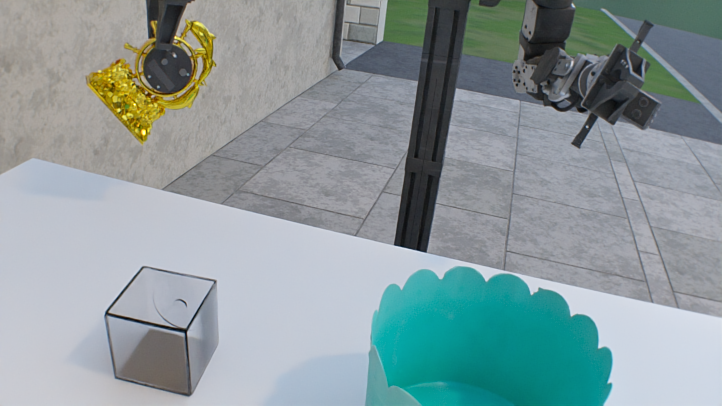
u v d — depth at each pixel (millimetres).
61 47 1728
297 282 672
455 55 899
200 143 2808
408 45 6050
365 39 5894
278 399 505
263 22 3187
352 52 5440
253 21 3062
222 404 491
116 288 621
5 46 1496
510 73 5385
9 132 1592
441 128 954
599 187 3070
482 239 2423
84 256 668
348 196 2665
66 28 1727
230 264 690
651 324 653
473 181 2962
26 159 1689
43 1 1595
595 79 652
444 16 878
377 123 3631
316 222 2418
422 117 964
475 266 740
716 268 2373
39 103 1692
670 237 2607
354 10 5804
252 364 542
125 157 2223
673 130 4338
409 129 3589
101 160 2076
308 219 2434
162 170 2519
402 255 748
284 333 588
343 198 2642
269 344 570
